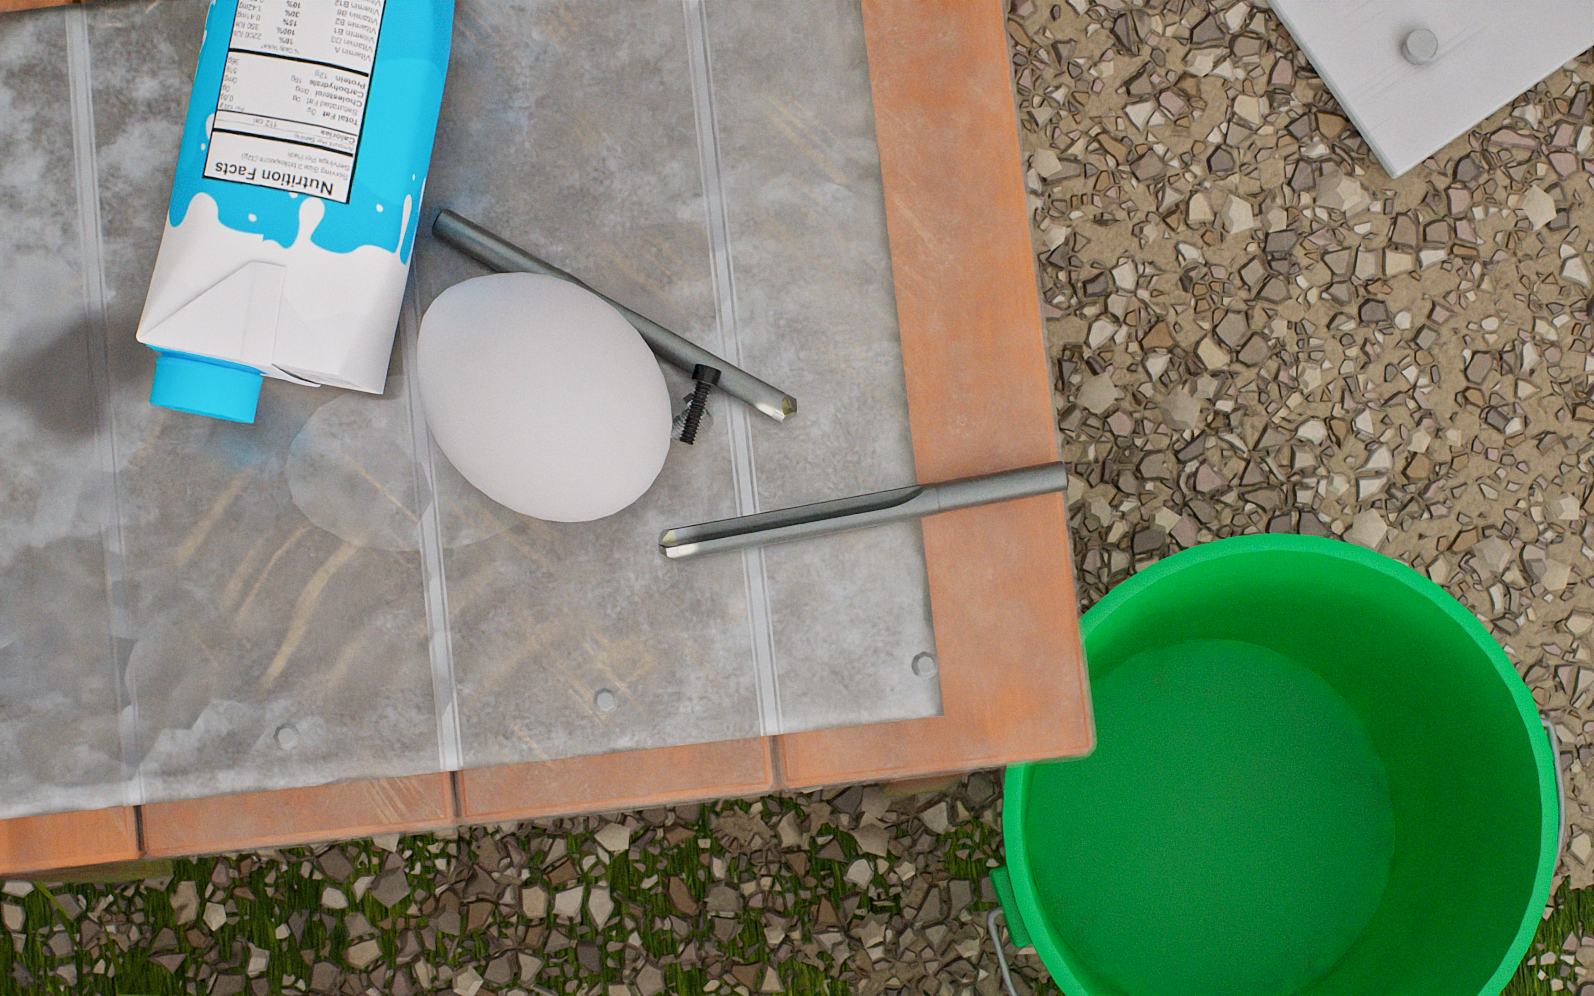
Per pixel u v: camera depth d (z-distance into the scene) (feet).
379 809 2.686
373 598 2.712
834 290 2.750
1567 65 5.009
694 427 2.687
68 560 2.717
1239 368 4.938
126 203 2.763
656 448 2.591
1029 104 5.000
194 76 2.779
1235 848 4.814
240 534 2.720
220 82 2.553
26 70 2.781
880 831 4.830
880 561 2.715
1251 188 4.980
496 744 2.694
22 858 2.680
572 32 2.784
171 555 2.718
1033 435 2.732
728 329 2.745
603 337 2.558
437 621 2.709
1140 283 4.958
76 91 2.778
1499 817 4.243
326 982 4.802
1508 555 4.892
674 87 2.777
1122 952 4.791
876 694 2.699
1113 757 4.834
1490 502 4.907
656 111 2.774
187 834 2.683
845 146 2.768
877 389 2.738
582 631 2.708
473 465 2.570
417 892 4.822
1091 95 5.002
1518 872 4.119
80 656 2.705
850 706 2.698
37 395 2.734
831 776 2.692
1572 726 4.856
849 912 4.817
